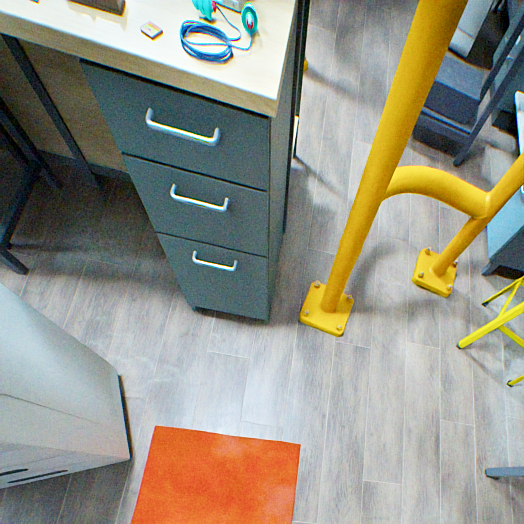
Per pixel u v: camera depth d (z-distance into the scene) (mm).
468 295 1429
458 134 1484
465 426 1260
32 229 1093
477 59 1893
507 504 1215
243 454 1049
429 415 1239
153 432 1006
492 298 1389
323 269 1301
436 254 1406
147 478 970
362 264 1349
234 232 727
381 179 661
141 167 593
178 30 452
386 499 1121
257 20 466
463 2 417
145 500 954
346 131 1521
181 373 1079
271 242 824
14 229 987
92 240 1127
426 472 1177
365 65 1667
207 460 1023
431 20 432
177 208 678
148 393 1041
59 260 1086
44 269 1068
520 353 1410
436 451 1207
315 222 1351
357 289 1312
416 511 1133
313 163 1429
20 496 901
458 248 1211
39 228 1099
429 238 1464
